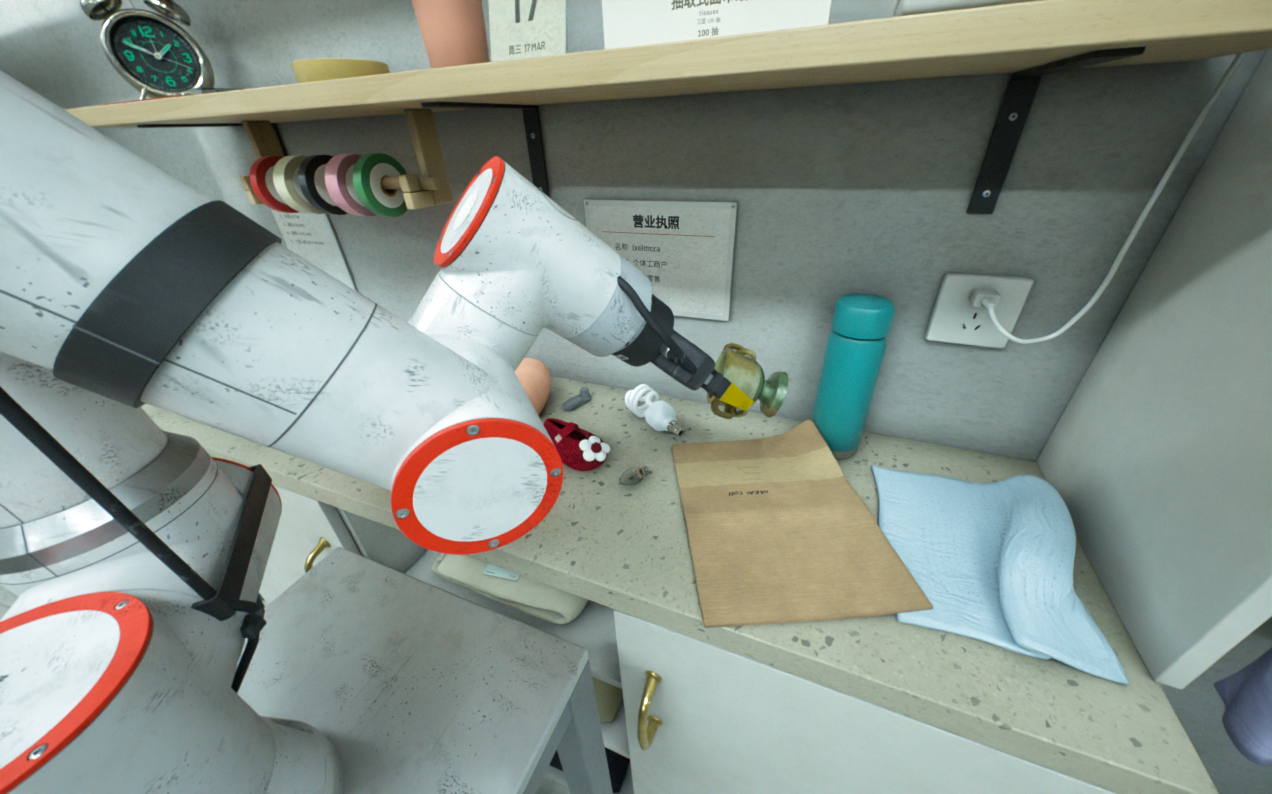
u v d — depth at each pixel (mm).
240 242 154
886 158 496
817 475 581
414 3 494
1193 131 373
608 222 650
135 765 211
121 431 277
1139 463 418
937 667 379
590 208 650
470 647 427
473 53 517
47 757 183
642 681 534
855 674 378
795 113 506
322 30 677
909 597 424
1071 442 525
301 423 170
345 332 174
